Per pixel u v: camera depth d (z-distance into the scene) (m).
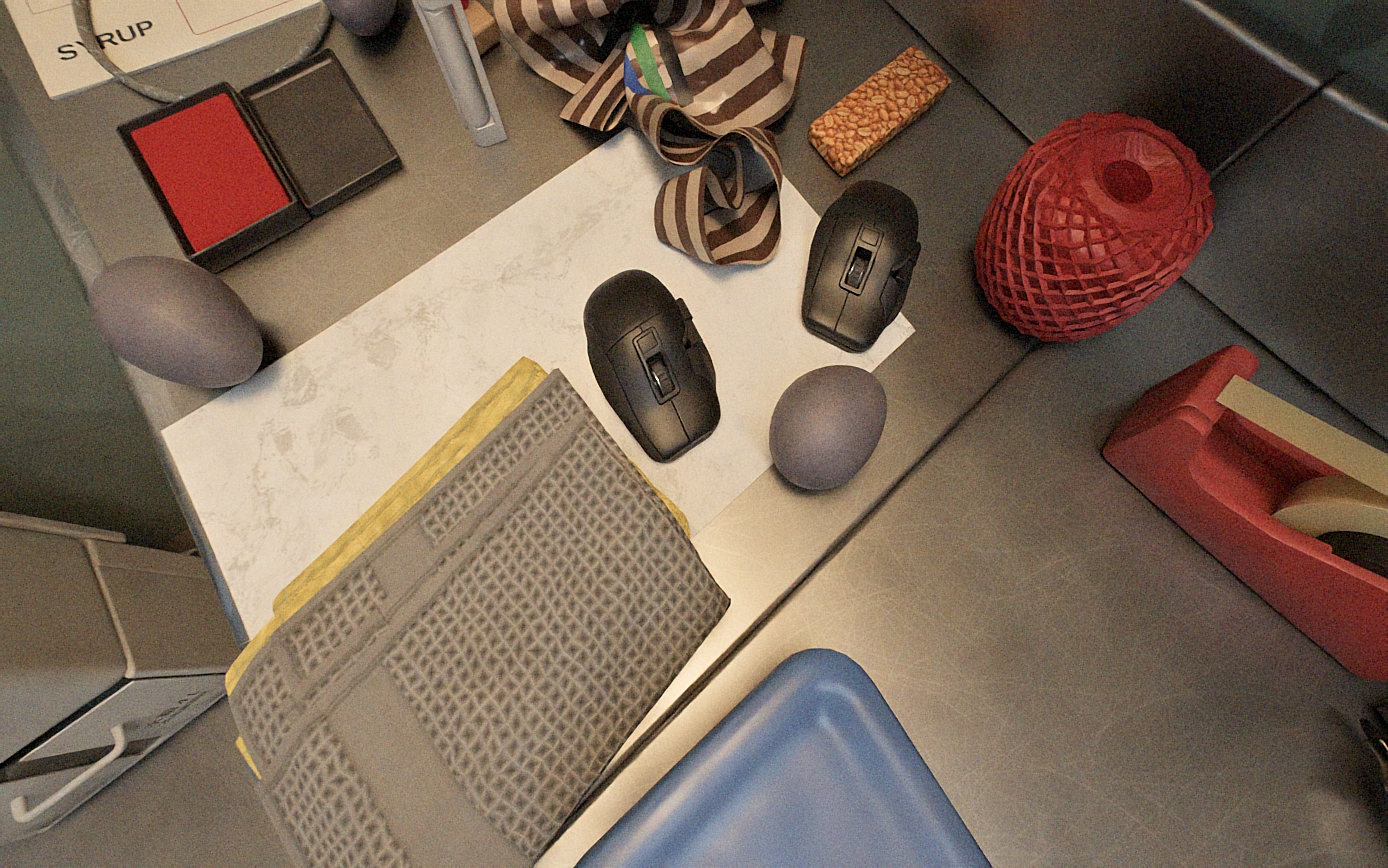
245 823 1.008
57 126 0.392
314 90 0.407
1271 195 0.323
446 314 0.356
